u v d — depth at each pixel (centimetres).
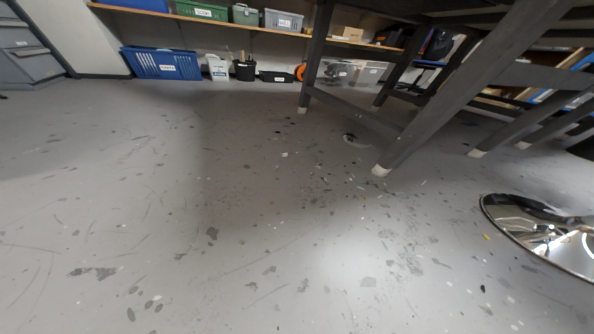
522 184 74.8
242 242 41.0
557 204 65.4
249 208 49.4
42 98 99.9
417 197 60.8
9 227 38.5
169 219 44.0
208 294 32.1
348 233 45.9
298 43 213.1
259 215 47.8
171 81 164.0
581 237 46.5
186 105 114.1
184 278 33.8
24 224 39.3
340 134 99.9
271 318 30.2
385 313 32.4
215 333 28.0
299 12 188.4
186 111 105.5
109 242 38.0
